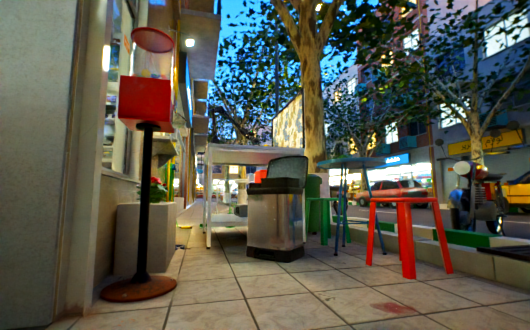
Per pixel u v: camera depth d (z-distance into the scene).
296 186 1.873
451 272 1.435
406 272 1.357
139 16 2.211
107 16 1.062
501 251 1.310
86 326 0.858
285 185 1.754
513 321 0.883
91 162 1.028
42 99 0.937
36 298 0.865
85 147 1.029
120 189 1.586
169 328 0.842
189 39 3.503
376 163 2.003
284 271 1.488
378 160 1.851
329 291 1.169
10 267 0.858
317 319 0.902
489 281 1.304
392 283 1.278
